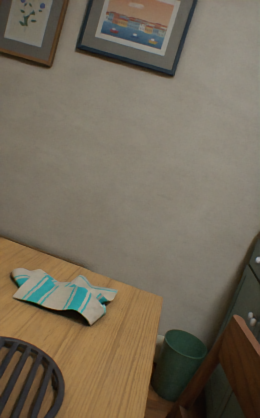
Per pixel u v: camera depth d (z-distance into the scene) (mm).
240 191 1600
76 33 1611
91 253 1769
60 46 1633
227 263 1662
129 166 1668
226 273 1670
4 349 492
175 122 1601
